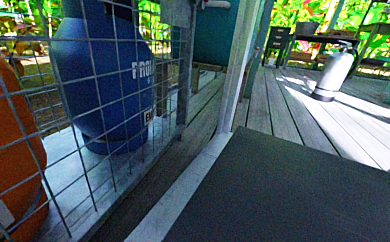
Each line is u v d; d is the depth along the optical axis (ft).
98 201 1.213
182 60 1.924
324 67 4.777
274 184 0.771
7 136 0.711
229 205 0.651
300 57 10.406
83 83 1.231
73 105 1.337
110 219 1.366
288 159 0.949
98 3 1.155
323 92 4.853
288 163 0.917
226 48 2.208
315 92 5.042
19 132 0.772
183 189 1.101
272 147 1.043
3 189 0.714
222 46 2.215
